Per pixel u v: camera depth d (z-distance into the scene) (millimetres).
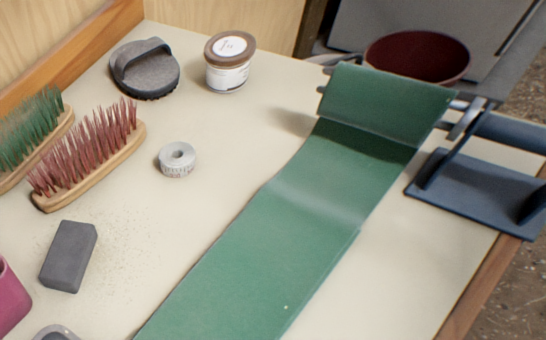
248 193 480
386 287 387
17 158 580
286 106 534
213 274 423
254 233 435
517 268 1113
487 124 356
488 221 389
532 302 1063
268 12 1087
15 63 595
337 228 414
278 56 586
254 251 425
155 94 594
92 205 531
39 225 536
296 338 384
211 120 555
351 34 1552
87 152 498
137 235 489
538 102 1353
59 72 642
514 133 346
